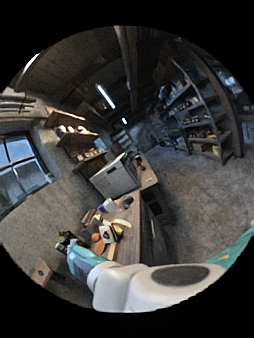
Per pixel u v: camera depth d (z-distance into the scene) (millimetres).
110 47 469
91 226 378
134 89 1433
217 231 419
